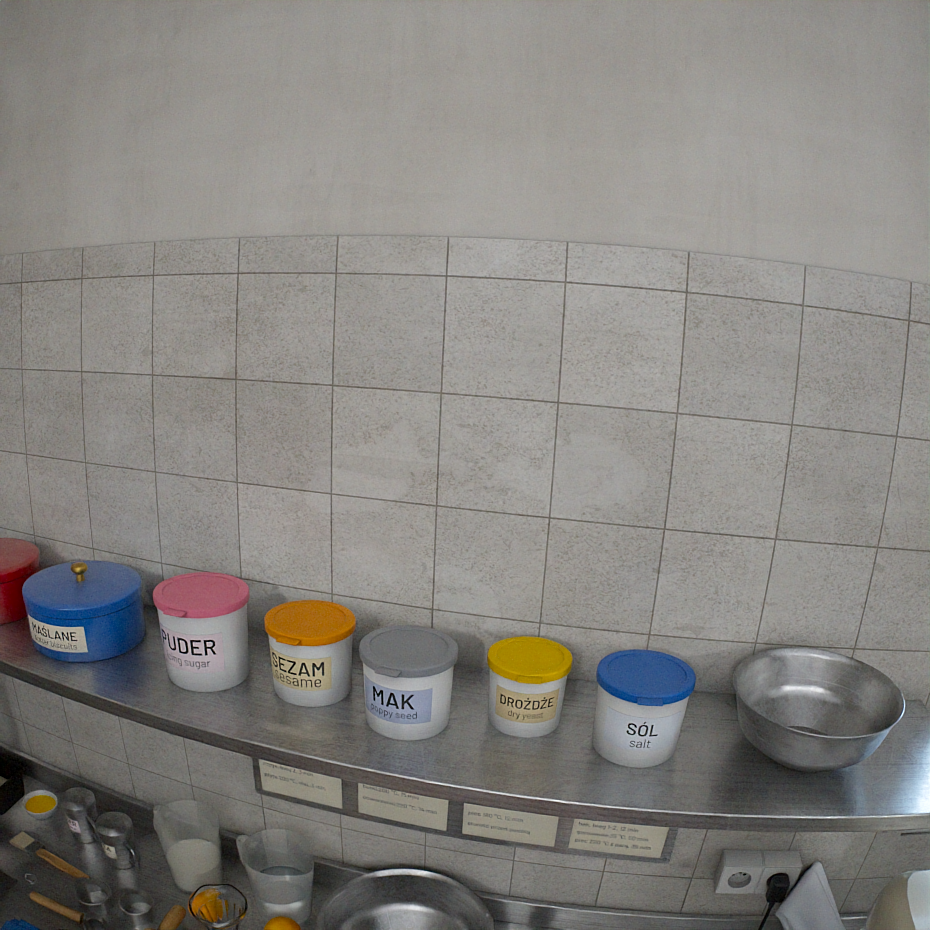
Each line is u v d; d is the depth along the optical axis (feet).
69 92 3.233
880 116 2.486
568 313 2.950
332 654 2.892
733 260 2.760
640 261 2.844
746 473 2.921
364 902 3.495
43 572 3.263
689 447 2.953
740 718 2.595
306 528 3.399
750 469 2.914
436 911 3.537
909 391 2.692
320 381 3.236
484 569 3.251
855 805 2.227
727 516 2.974
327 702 2.932
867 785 2.337
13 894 3.183
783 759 2.380
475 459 3.158
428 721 2.728
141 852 3.854
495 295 2.998
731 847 3.289
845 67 2.473
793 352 2.780
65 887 3.377
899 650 2.908
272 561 3.478
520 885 3.601
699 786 2.441
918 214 2.539
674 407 2.934
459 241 2.982
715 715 2.934
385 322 3.119
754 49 2.550
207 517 3.511
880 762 2.474
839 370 2.749
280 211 3.126
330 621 2.992
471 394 3.104
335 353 3.195
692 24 2.584
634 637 3.168
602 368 2.966
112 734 4.027
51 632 2.952
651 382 2.934
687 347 2.874
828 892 3.112
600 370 2.969
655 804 2.348
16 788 4.008
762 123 2.618
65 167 3.322
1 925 2.910
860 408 2.758
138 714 2.729
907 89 2.424
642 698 2.483
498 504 3.177
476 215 2.954
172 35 3.053
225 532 3.504
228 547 3.518
